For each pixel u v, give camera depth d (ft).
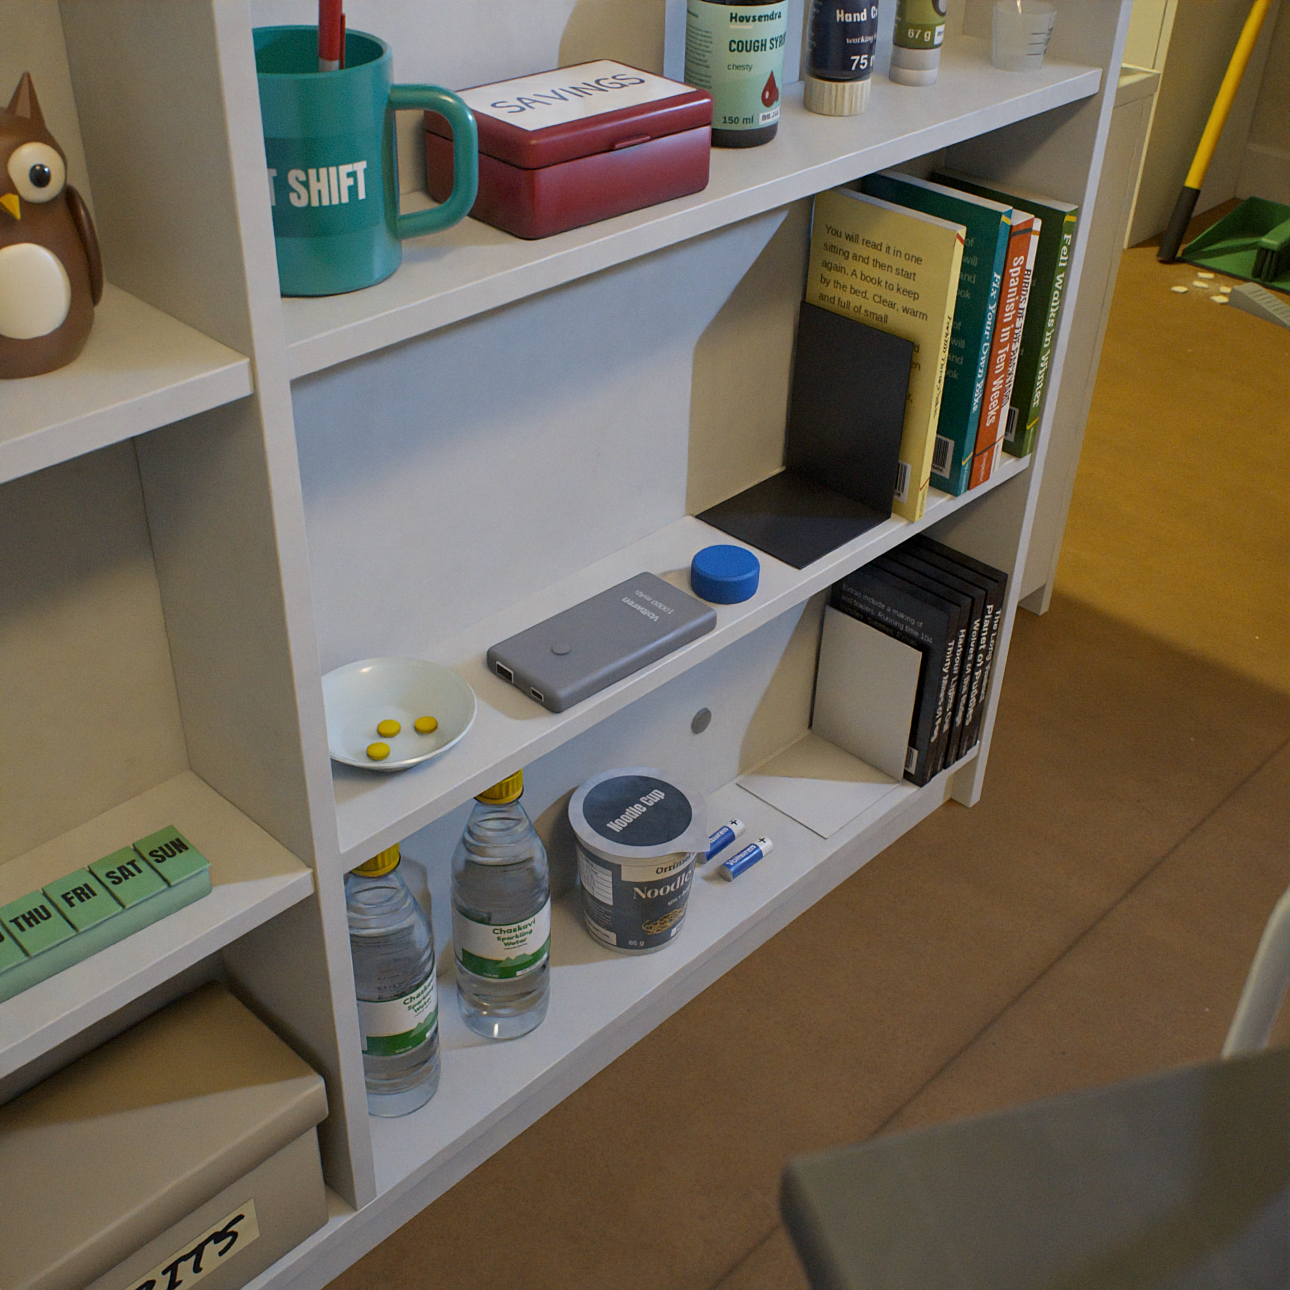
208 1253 2.904
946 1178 0.732
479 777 2.880
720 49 2.806
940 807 4.623
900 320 3.441
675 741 4.024
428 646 3.191
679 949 3.791
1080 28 3.442
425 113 2.562
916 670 4.106
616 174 2.554
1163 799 4.680
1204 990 4.063
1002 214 3.357
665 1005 3.896
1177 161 8.364
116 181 2.196
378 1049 3.227
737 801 4.241
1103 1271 0.695
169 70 1.990
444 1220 3.450
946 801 4.646
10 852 2.647
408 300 2.303
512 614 3.293
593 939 3.811
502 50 2.695
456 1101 3.407
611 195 2.567
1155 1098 0.773
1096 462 6.396
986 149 3.721
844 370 3.574
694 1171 3.571
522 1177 3.545
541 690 3.012
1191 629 5.423
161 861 2.546
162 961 2.486
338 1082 2.963
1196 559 5.801
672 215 2.625
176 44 1.956
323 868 2.662
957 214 3.432
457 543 3.126
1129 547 5.858
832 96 3.072
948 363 3.606
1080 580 5.661
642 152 2.572
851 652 4.247
